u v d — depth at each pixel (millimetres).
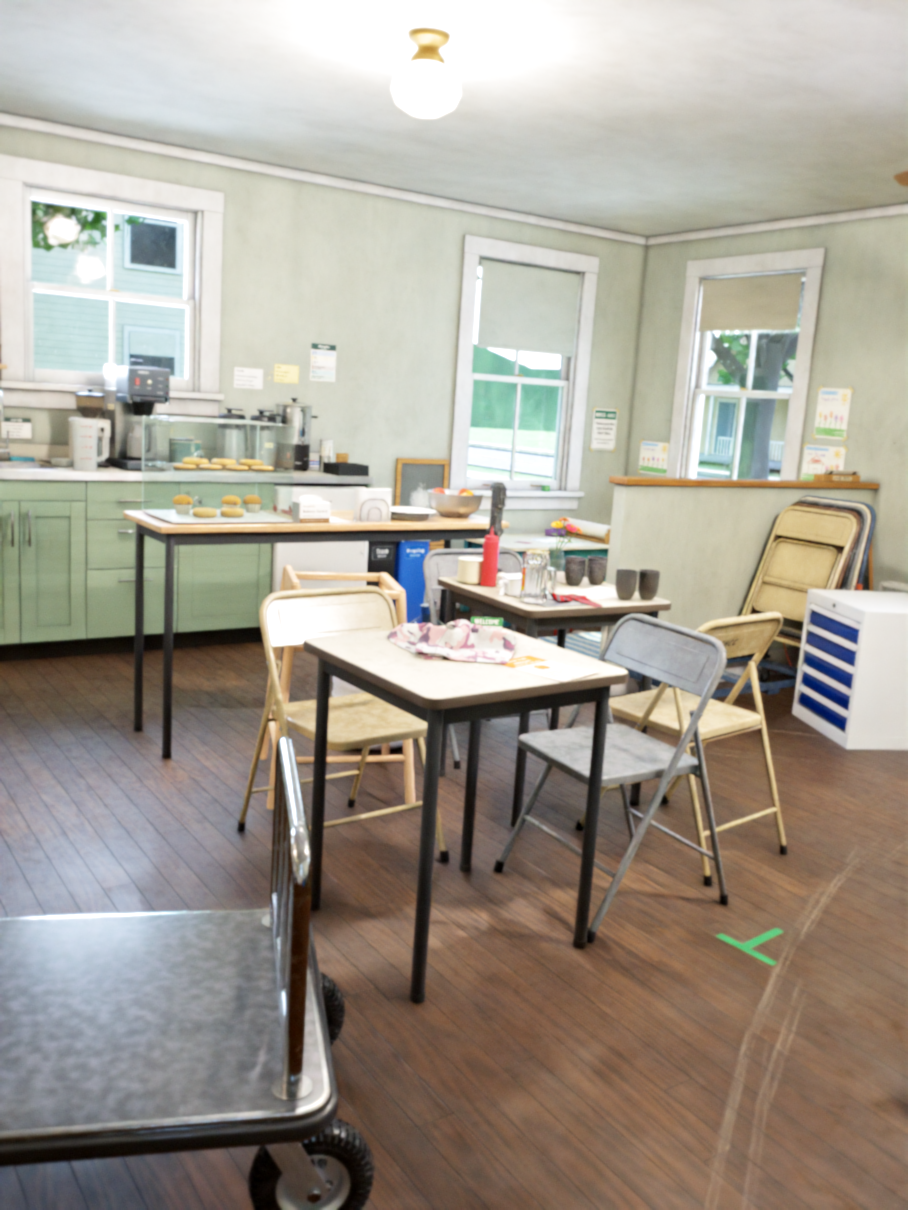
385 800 3585
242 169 5658
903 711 4503
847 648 4556
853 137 4455
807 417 6284
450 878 3031
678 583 5197
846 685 4561
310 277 6006
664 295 7204
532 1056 2225
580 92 4075
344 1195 1697
